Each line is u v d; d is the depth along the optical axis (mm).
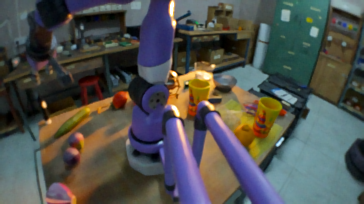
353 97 2309
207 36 2468
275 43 3110
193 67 2904
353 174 1162
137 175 415
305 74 2811
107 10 1805
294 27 2694
